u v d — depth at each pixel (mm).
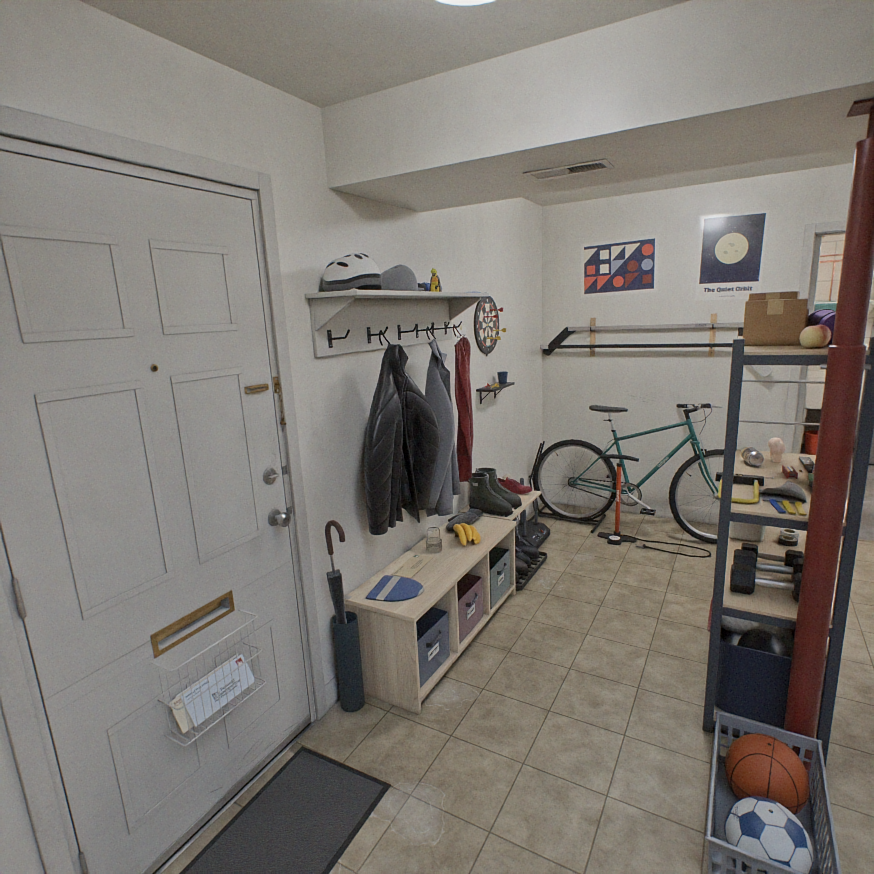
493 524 3072
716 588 1979
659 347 3936
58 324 1317
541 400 4523
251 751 1971
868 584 3137
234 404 1791
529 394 4258
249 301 1814
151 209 1498
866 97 1390
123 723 1533
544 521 4278
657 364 4038
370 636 2315
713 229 3675
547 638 2760
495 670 2532
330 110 2020
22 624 1297
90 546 1421
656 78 1496
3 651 1252
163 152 1498
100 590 1453
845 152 3005
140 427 1516
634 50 1507
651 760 1995
